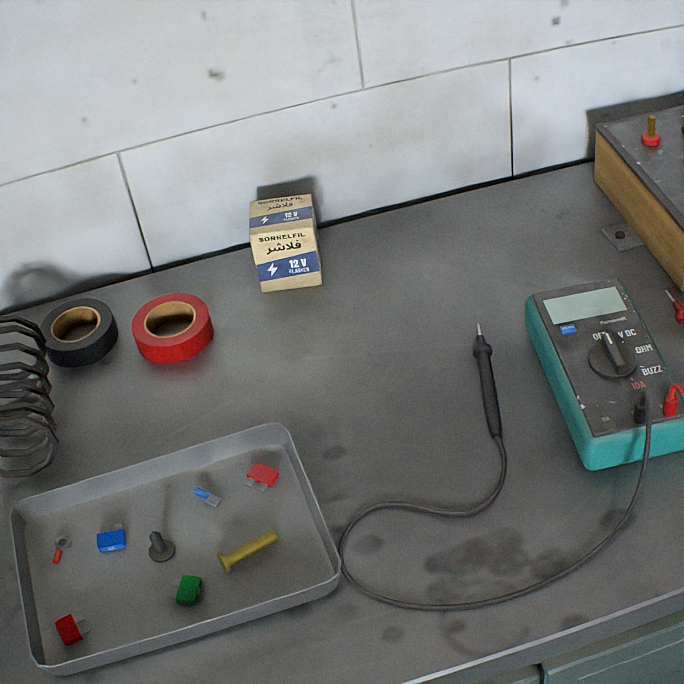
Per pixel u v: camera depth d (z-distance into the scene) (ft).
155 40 2.467
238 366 2.574
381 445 2.335
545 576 2.031
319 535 2.161
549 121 2.933
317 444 2.361
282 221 2.650
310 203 2.691
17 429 2.480
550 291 2.454
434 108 2.810
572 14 2.707
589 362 2.261
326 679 1.928
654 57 2.866
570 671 1.984
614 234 2.745
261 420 2.435
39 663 1.949
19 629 2.083
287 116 2.712
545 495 2.176
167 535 2.218
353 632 1.997
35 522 2.278
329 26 2.563
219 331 2.675
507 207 2.899
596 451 2.138
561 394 2.275
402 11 2.584
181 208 2.820
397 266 2.772
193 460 2.323
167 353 2.584
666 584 1.972
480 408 2.376
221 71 2.573
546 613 1.969
